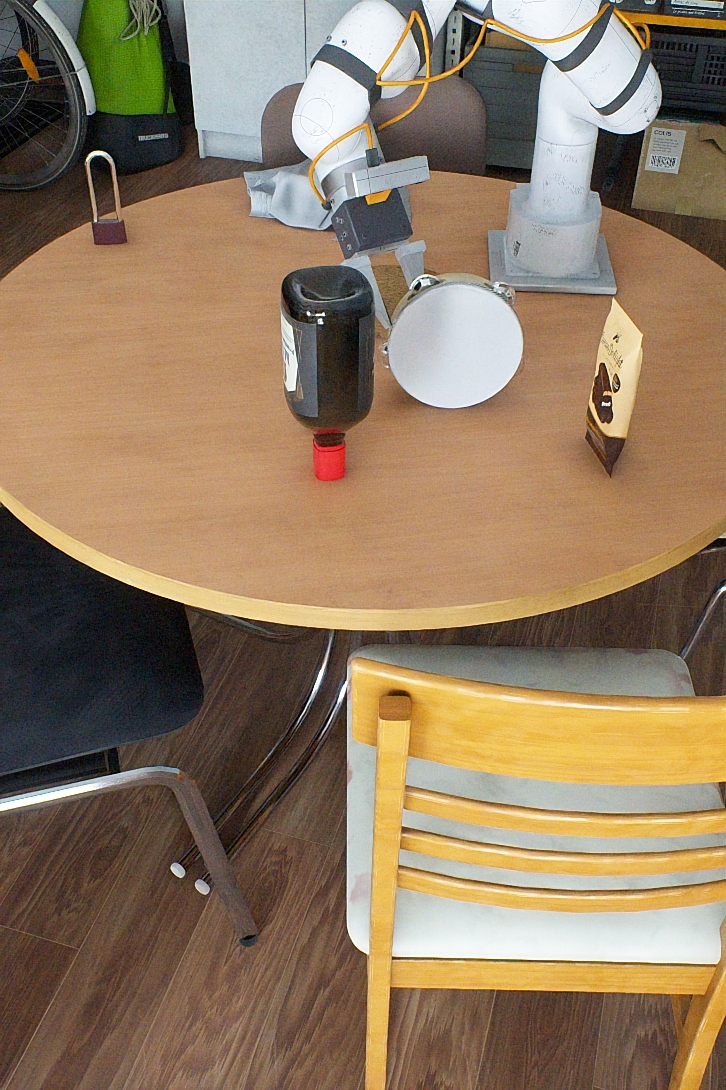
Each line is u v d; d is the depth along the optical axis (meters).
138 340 1.391
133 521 1.118
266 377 1.327
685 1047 1.179
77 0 3.985
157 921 1.582
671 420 1.263
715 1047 1.453
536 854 0.894
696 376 1.336
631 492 1.161
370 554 1.082
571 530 1.112
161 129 3.598
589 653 1.350
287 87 1.861
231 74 3.501
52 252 1.575
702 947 1.068
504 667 1.326
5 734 1.244
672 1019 1.480
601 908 0.961
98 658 1.333
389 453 1.211
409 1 1.140
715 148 3.268
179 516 1.125
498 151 3.558
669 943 1.068
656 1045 1.454
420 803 0.851
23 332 1.404
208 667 1.958
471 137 1.936
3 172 3.627
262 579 1.053
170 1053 1.440
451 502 1.146
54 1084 1.410
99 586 1.438
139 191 3.524
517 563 1.074
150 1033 1.460
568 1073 1.425
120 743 1.267
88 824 1.706
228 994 1.501
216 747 1.822
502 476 1.180
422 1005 1.491
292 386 1.074
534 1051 1.446
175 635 1.388
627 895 0.949
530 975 1.098
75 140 3.303
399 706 0.738
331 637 1.730
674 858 0.893
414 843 0.912
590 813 0.834
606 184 3.567
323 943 1.558
